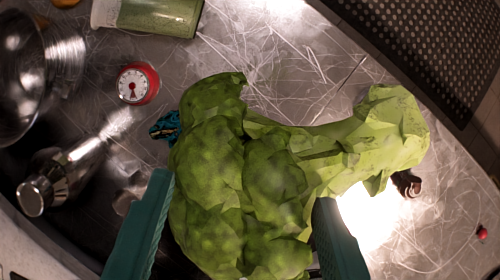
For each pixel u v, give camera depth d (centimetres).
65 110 59.9
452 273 70.2
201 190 19.6
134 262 13.6
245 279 9.9
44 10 55.5
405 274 69.4
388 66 149.1
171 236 65.7
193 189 19.9
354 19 143.7
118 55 58.2
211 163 19.5
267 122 24.9
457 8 143.2
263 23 57.8
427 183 64.9
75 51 51.9
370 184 25.9
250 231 20.1
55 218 64.5
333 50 59.1
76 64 52.5
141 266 13.6
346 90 60.6
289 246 19.3
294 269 19.1
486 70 149.3
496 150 159.4
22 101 55.8
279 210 19.6
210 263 19.9
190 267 67.2
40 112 43.1
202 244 19.7
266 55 59.0
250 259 19.2
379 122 24.1
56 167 44.5
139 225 15.6
